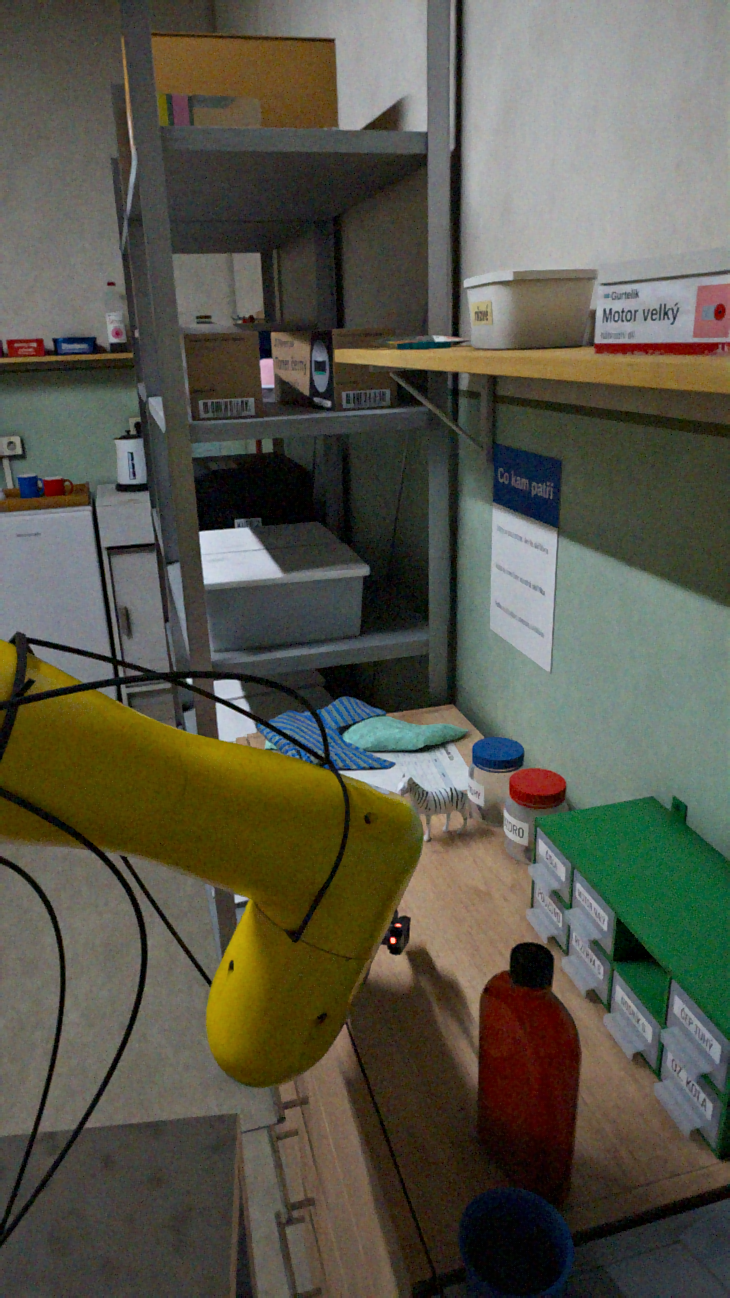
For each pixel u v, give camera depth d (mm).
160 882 2419
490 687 1429
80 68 3253
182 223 1935
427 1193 676
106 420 3686
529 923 978
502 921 983
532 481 1188
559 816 960
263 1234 1460
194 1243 736
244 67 1393
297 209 1785
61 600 3365
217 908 1608
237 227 2039
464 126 1266
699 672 881
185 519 1355
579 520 1080
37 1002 1993
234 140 1204
